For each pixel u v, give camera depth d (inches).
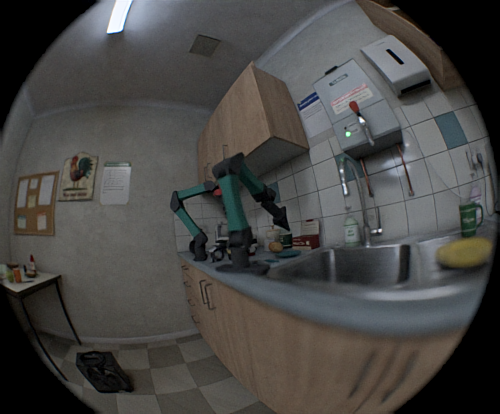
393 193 18.82
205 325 34.11
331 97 20.51
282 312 11.71
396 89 12.17
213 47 34.71
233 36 31.05
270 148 32.12
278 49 36.17
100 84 31.20
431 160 11.60
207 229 60.64
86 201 37.13
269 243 33.62
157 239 50.33
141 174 50.64
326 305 8.02
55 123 25.61
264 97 28.79
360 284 18.87
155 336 39.69
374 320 4.86
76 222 33.68
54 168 28.09
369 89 14.31
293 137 30.68
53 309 16.68
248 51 38.56
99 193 40.56
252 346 15.66
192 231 35.82
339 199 28.34
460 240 4.08
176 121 61.41
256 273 18.47
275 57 38.52
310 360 8.32
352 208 25.96
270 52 38.66
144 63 32.96
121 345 29.93
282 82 36.09
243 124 33.86
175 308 47.71
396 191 18.29
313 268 22.55
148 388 14.76
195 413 10.29
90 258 34.81
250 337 16.02
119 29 11.70
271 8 18.65
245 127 33.22
